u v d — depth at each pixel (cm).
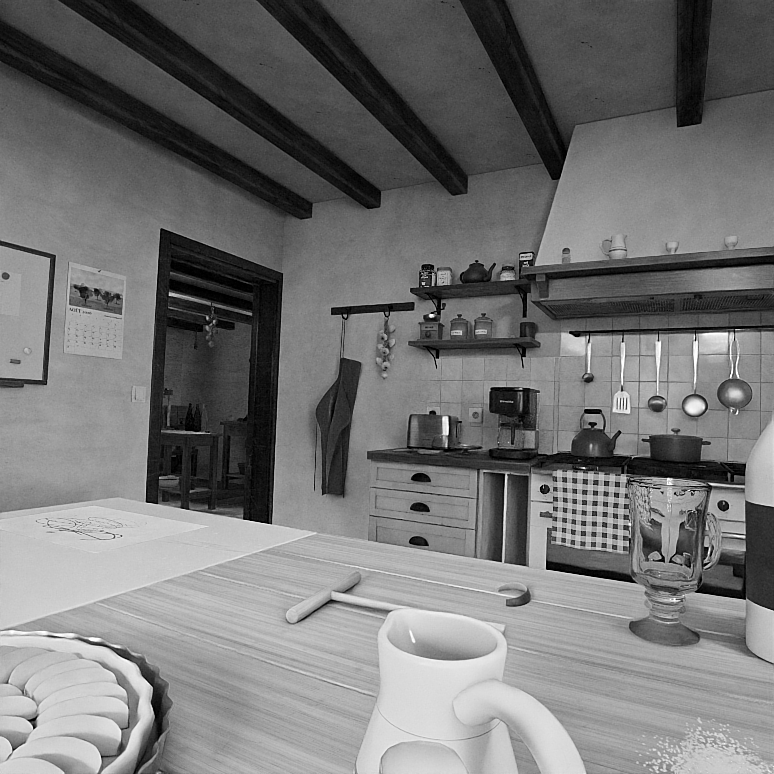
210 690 37.8
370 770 20.7
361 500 337.1
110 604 53.0
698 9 161.6
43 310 231.0
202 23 192.8
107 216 258.4
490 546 255.7
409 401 325.2
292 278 371.7
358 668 42.2
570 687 40.1
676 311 253.3
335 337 352.5
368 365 339.8
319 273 361.2
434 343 295.5
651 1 173.6
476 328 291.7
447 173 288.1
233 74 223.7
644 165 233.3
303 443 360.0
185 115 257.3
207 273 466.2
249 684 39.0
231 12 186.9
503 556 238.6
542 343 290.0
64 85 215.5
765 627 44.8
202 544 77.8
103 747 27.6
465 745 19.7
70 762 25.8
